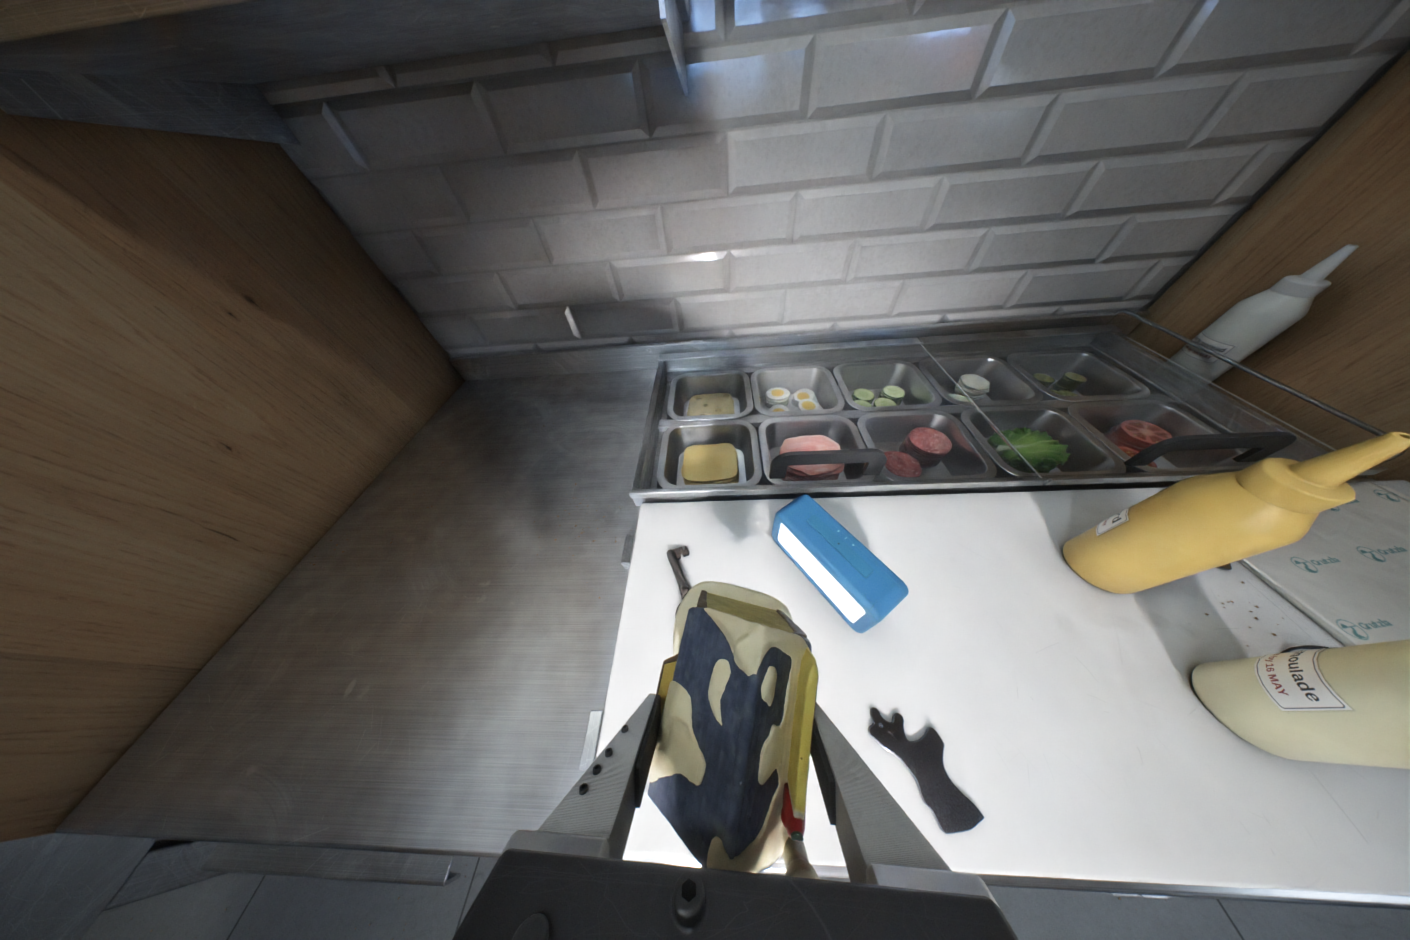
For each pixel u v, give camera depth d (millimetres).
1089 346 642
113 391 319
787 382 691
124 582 321
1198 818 221
